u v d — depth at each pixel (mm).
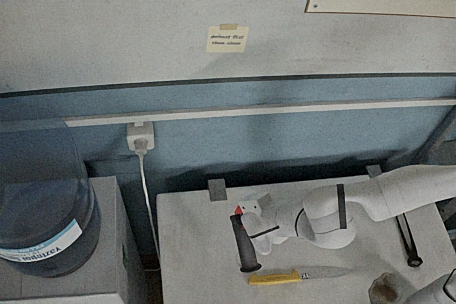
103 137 1114
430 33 957
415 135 1359
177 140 1179
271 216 761
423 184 581
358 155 1413
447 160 1366
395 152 1437
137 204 1466
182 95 1023
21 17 751
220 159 1298
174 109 1063
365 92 1121
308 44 939
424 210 1265
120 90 973
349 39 943
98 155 1180
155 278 1916
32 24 770
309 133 1251
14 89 907
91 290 918
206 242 1144
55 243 758
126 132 1068
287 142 1275
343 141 1320
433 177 576
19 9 735
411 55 1017
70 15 771
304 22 882
